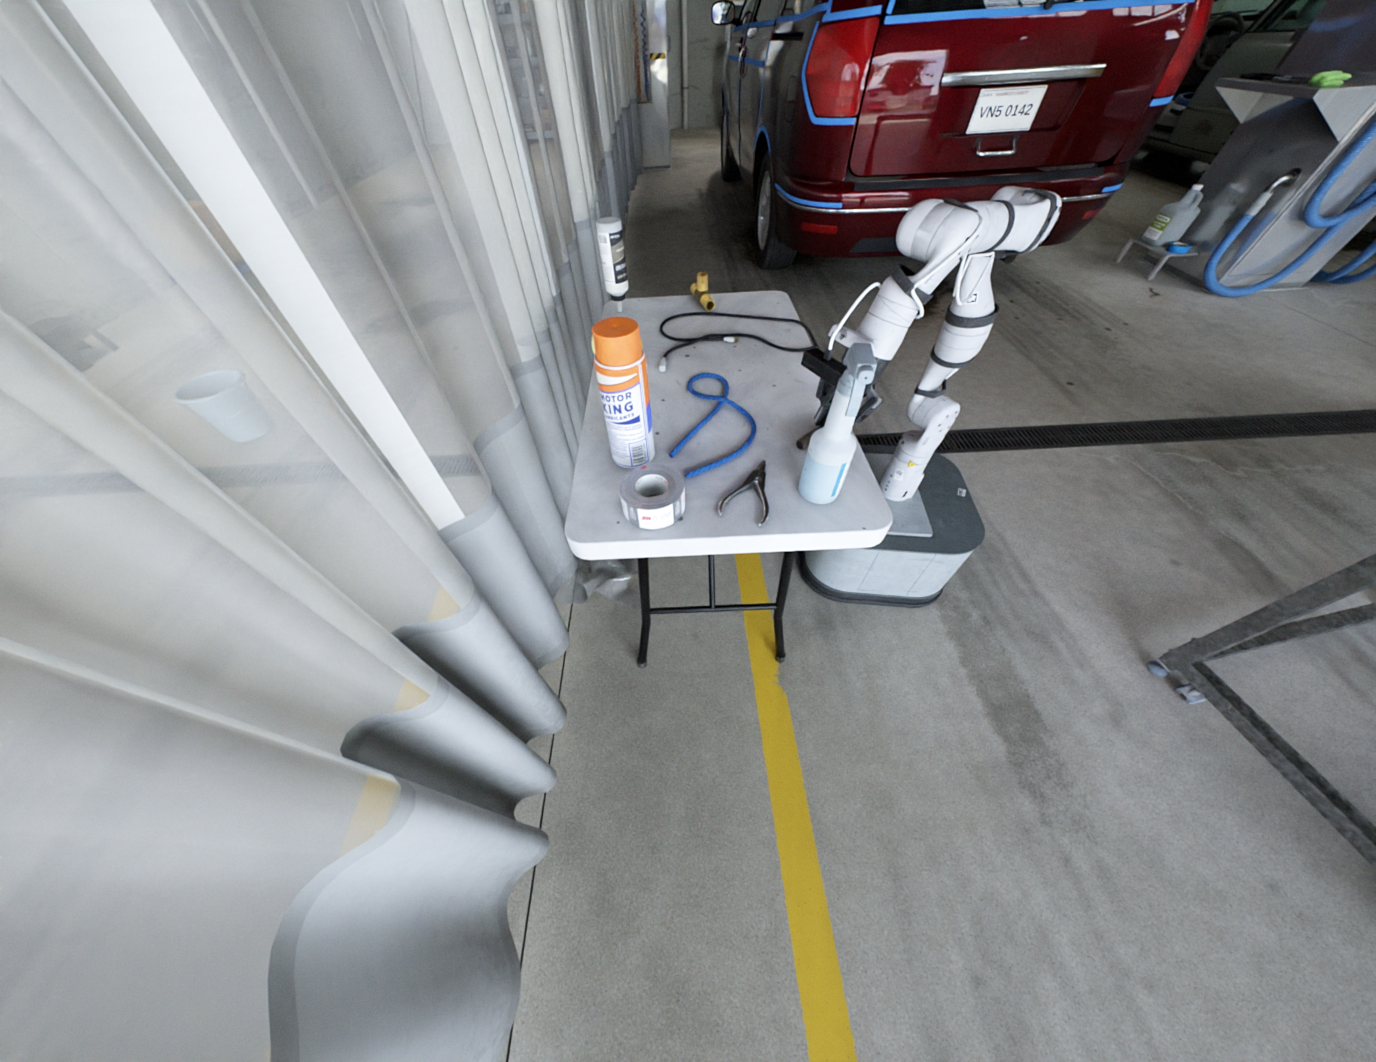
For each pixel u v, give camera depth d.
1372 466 1.720
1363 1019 0.817
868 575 1.305
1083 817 1.034
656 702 1.251
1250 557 1.476
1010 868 0.980
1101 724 1.162
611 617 1.436
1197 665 1.141
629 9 4.656
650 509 0.667
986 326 0.895
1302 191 2.325
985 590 1.439
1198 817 1.024
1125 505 1.647
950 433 1.965
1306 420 1.918
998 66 1.911
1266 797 1.043
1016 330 2.534
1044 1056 0.805
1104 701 1.199
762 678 1.283
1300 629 1.191
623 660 1.338
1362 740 1.112
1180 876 0.958
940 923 0.927
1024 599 1.411
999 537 1.576
